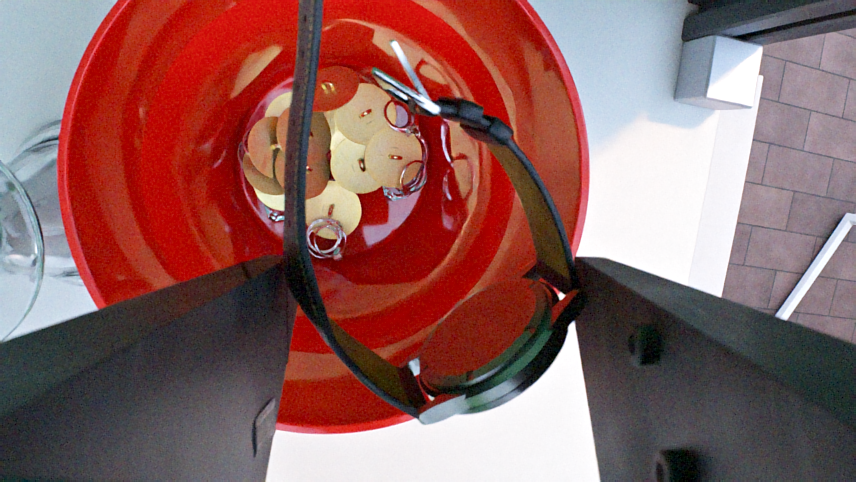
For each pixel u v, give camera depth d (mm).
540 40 203
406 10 248
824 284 1471
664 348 76
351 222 355
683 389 70
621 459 94
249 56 273
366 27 269
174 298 83
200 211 277
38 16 316
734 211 409
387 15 254
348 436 387
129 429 58
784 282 1449
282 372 119
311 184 338
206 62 246
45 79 323
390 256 345
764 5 300
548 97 220
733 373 58
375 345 265
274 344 113
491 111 263
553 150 228
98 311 75
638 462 85
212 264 266
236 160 342
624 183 389
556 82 210
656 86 382
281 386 118
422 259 312
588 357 116
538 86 223
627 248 397
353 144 336
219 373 84
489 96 260
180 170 259
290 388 230
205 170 292
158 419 65
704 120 391
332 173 340
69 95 180
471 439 402
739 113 398
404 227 364
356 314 283
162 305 78
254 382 101
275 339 114
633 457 88
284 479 385
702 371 65
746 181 1386
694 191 399
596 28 369
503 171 267
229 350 89
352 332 272
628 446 90
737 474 56
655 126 386
